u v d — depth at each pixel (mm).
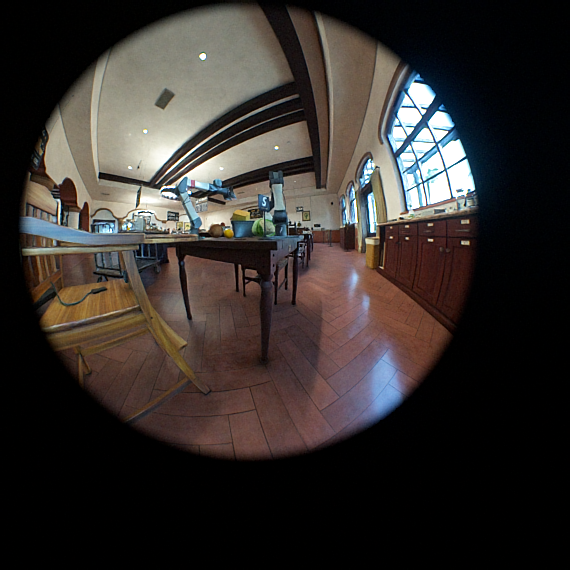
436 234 371
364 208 3238
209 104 2037
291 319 899
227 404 240
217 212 13469
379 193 1826
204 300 1260
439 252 331
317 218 8178
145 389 202
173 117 2184
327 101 1742
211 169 5426
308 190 7716
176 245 884
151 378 276
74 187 1996
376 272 1509
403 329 356
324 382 295
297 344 610
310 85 1332
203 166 5067
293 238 676
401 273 842
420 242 572
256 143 3734
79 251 132
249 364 486
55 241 144
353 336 533
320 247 5611
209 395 275
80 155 1500
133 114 1609
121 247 231
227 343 657
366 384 186
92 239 153
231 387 334
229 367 461
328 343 552
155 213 9523
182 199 736
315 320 828
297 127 2842
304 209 8676
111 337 406
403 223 870
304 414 163
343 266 2203
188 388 290
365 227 3237
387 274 1181
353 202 4426
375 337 437
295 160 4641
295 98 1862
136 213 8016
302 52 708
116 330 166
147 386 222
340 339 552
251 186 7946
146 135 2487
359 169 2926
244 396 286
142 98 1316
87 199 3796
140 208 8281
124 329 187
